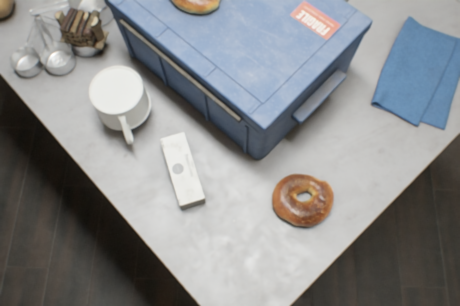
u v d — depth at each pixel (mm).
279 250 797
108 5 816
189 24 775
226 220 818
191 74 763
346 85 914
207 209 826
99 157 865
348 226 811
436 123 877
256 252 796
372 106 897
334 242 801
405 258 1623
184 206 809
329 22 772
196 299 769
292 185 811
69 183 1743
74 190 1732
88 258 1639
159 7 788
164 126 887
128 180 848
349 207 823
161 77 908
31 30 940
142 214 824
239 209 825
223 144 871
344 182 841
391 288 1587
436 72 915
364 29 770
